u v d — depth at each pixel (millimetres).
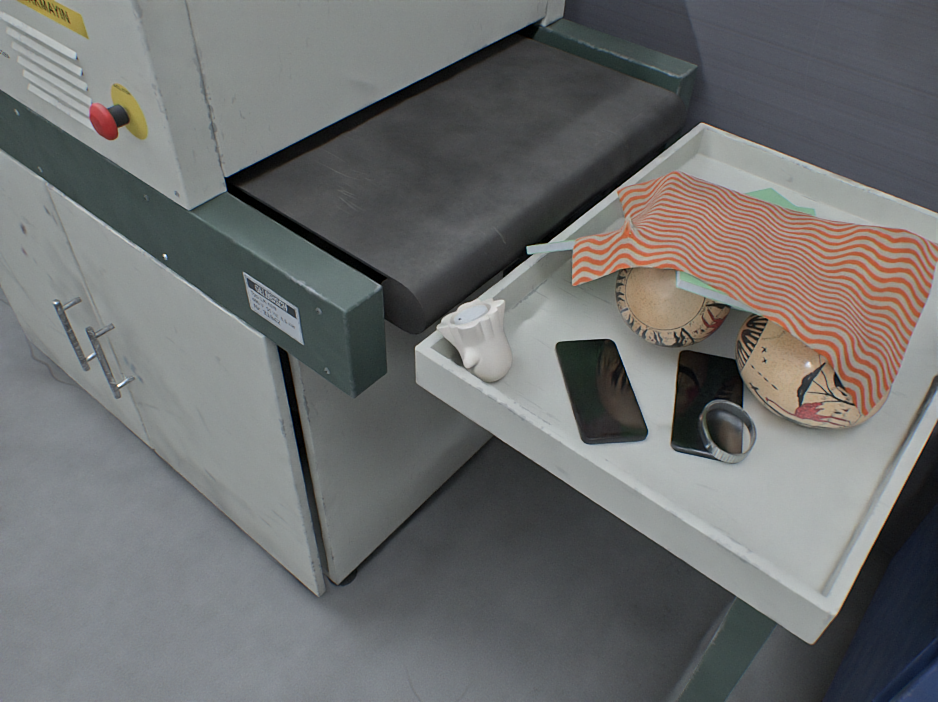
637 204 921
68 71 887
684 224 802
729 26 1228
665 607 1493
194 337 1088
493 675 1391
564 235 968
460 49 1122
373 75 1008
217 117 849
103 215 1063
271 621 1448
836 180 1082
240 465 1271
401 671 1390
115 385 1371
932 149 1133
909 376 875
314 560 1311
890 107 1139
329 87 958
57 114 976
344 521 1318
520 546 1576
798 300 748
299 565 1362
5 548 1535
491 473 1700
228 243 858
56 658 1386
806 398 756
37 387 1830
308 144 1014
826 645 1450
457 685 1376
